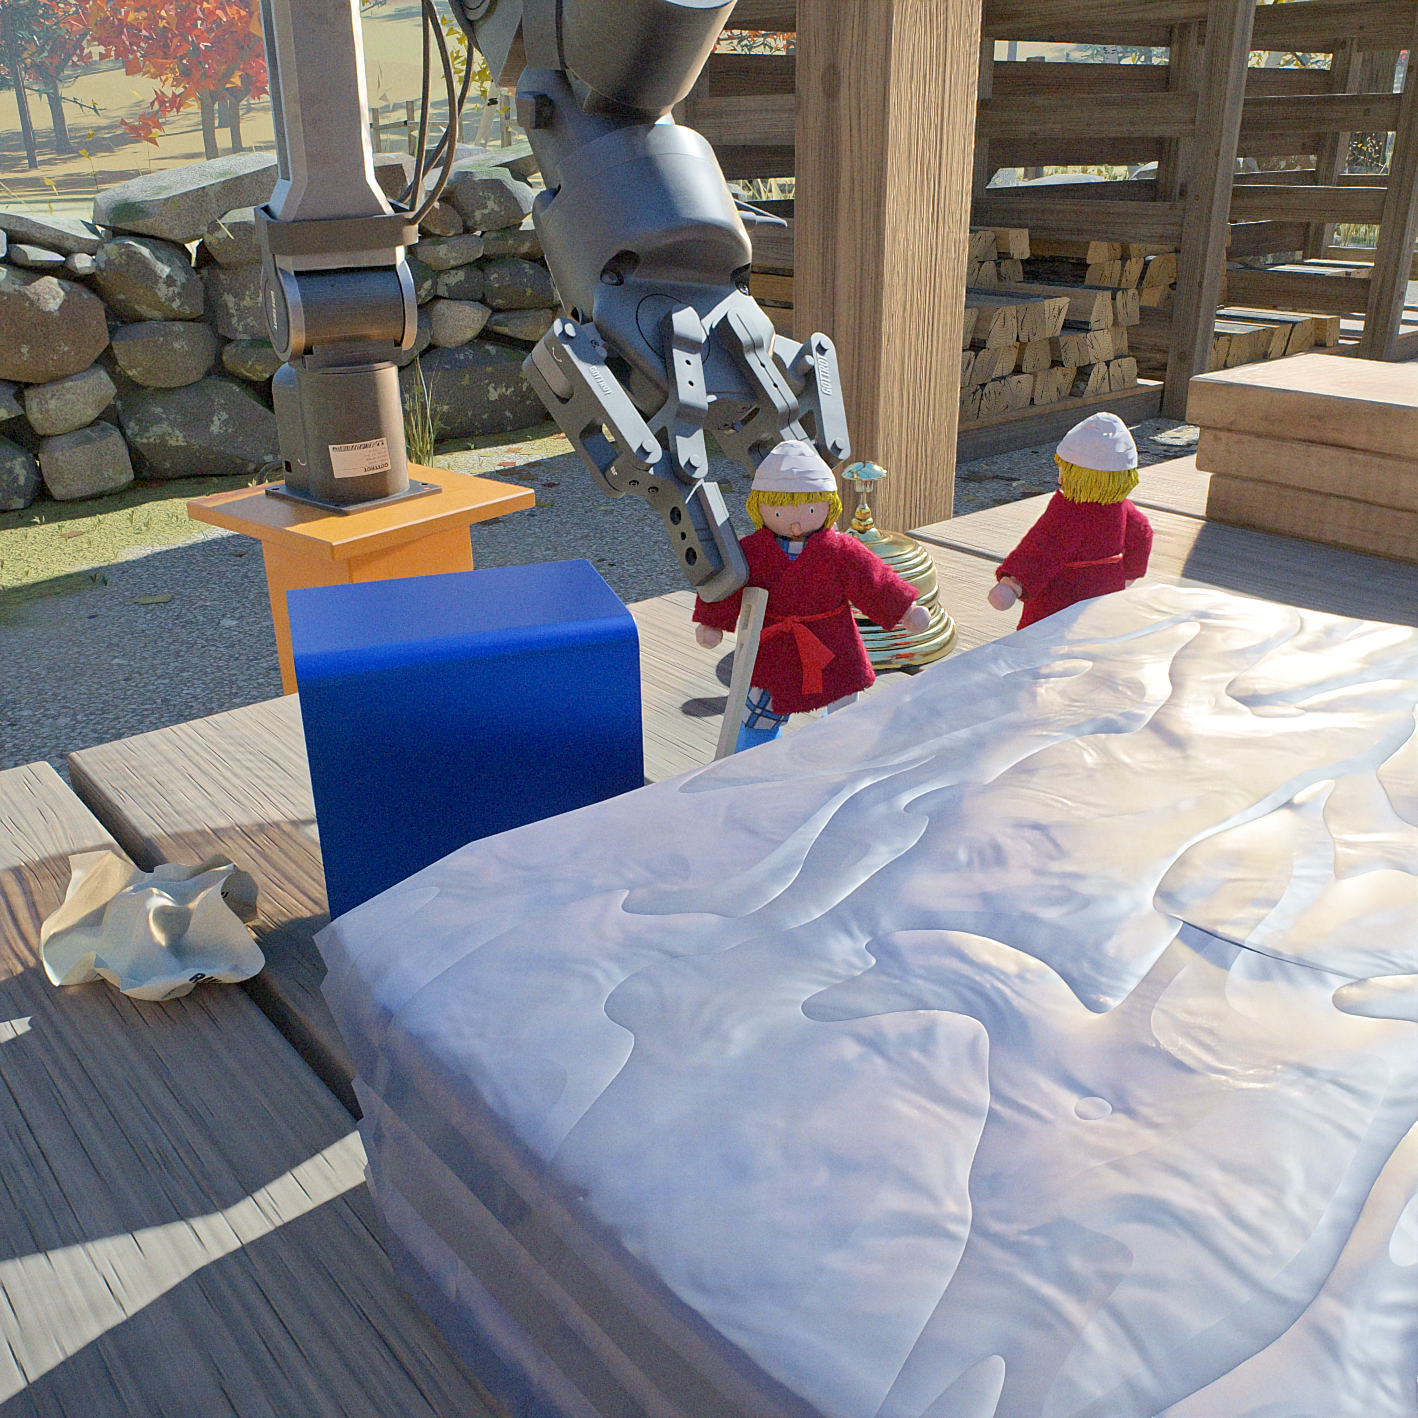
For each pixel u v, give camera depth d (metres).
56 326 3.231
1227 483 0.791
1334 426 0.733
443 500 0.890
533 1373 0.234
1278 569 0.714
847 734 0.363
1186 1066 0.226
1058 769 0.334
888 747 0.354
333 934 0.277
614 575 2.768
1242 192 5.042
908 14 1.353
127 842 0.475
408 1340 0.266
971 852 0.291
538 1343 0.229
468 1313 0.246
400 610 0.363
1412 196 4.564
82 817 0.473
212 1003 0.370
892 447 1.524
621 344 0.479
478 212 3.884
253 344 3.559
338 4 0.773
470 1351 0.252
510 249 3.971
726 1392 0.181
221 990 0.375
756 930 0.265
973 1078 0.228
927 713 0.372
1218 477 0.795
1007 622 0.644
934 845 0.294
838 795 0.323
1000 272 4.174
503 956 0.259
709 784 0.332
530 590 0.378
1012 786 0.325
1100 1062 0.229
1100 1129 0.213
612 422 0.457
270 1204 0.300
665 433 0.484
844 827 0.304
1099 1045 0.234
